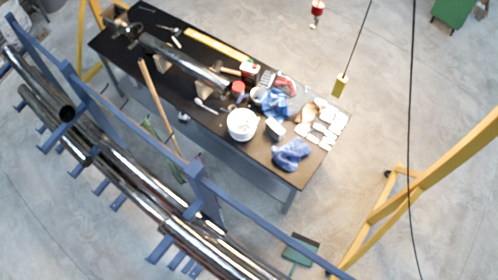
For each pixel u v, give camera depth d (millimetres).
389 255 2415
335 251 2441
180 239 1262
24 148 2778
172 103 2082
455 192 2653
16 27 1591
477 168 2761
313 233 2508
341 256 2422
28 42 1839
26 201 2534
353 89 3130
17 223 2430
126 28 2103
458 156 1230
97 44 2328
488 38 3652
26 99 1994
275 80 2172
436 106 3075
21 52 1832
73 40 3425
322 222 2548
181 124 2696
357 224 2539
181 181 2240
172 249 2428
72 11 3679
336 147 2846
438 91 3165
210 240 1305
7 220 2432
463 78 3272
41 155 2751
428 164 2780
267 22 3517
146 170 1782
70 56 3309
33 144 2801
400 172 2322
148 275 2324
